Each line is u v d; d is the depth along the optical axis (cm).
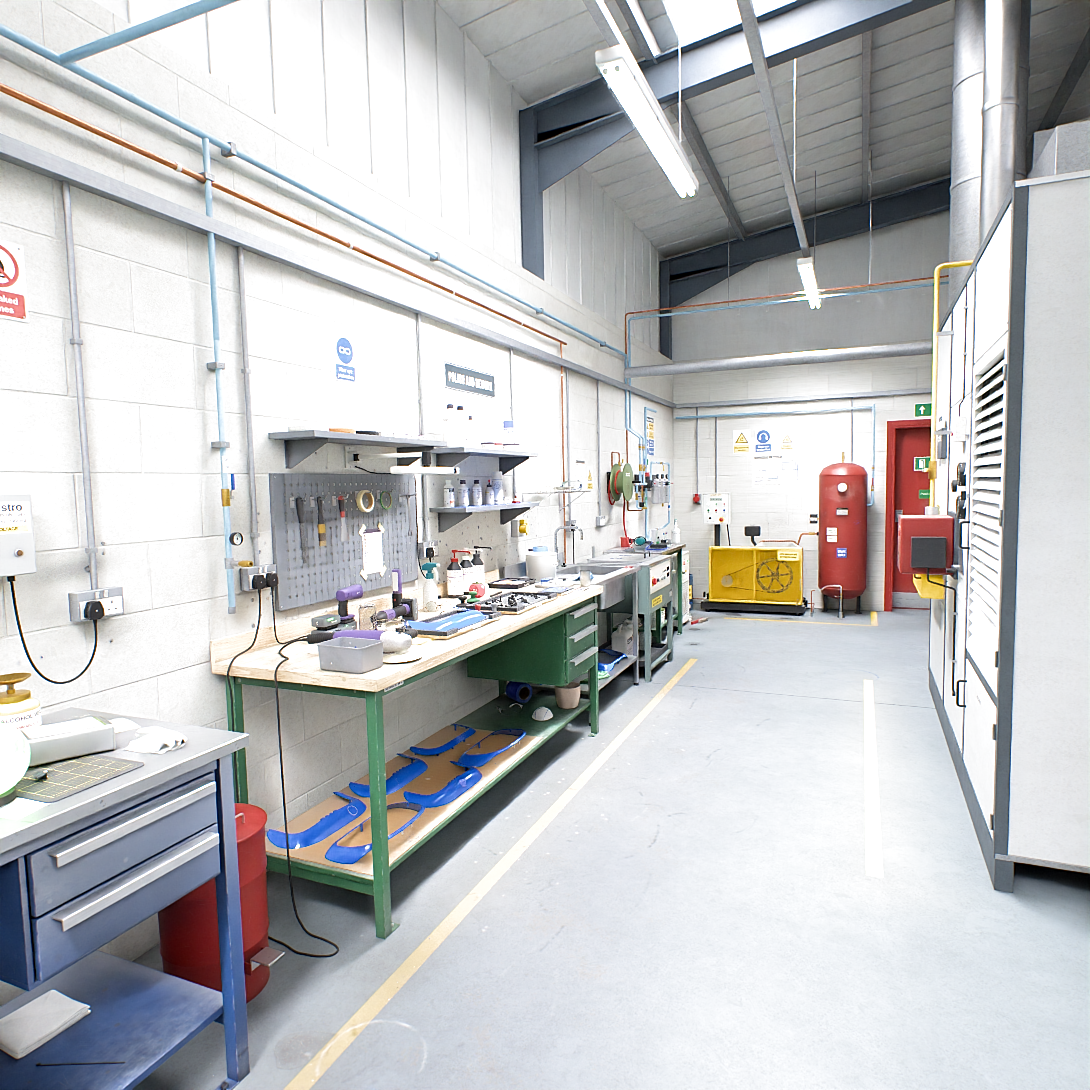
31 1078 164.6
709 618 806.7
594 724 440.9
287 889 277.0
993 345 286.2
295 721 303.8
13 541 193.8
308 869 256.1
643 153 631.5
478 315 443.8
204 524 260.4
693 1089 181.9
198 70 255.6
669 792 356.4
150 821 158.7
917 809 332.6
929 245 791.4
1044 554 252.5
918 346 588.6
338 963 233.2
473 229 461.1
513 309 488.0
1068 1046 193.1
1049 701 255.6
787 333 855.6
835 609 845.8
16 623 202.8
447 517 403.1
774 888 270.7
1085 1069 185.5
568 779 374.7
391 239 361.2
